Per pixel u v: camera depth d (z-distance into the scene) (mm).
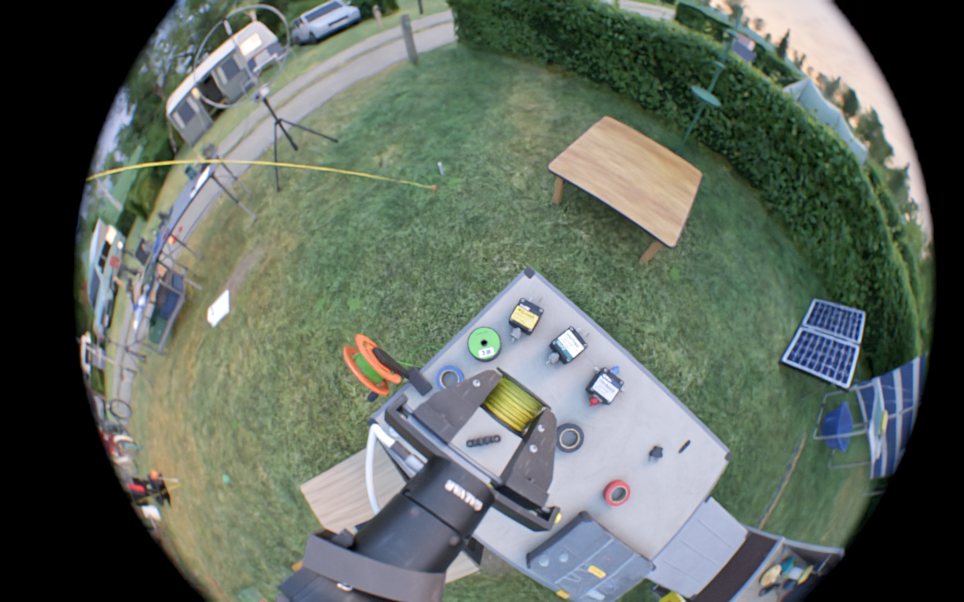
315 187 1784
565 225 1542
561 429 477
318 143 2008
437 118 2016
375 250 1510
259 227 1670
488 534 402
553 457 184
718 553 331
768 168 1274
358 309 1364
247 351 1248
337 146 1991
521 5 1738
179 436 845
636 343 1259
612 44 1625
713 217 1576
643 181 1293
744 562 281
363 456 512
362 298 1389
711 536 371
